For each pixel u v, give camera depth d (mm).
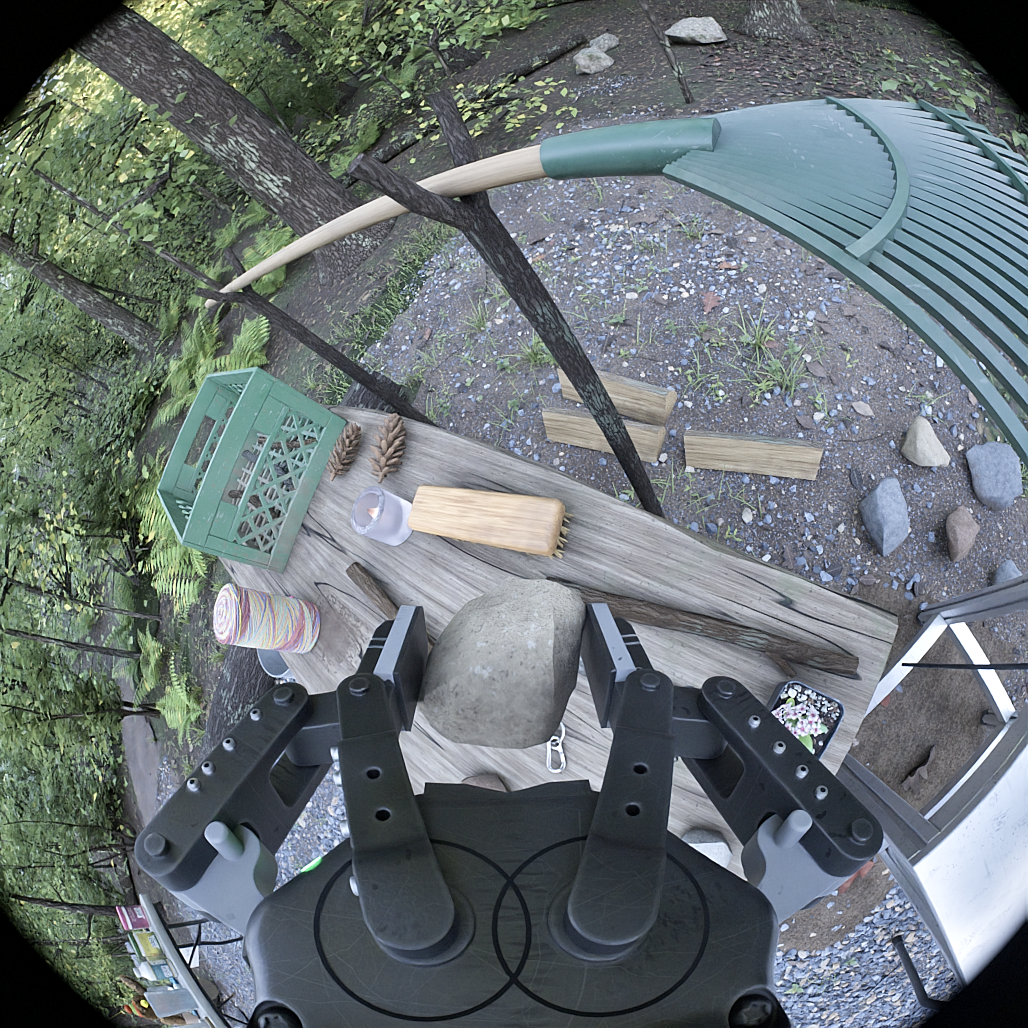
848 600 269
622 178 1563
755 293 1076
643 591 362
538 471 456
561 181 1784
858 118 95
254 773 59
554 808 59
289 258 435
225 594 452
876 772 565
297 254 419
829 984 325
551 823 56
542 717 108
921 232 77
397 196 224
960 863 103
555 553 399
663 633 341
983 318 62
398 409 1091
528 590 128
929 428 650
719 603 325
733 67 1592
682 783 287
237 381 644
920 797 471
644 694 85
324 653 535
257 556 597
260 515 733
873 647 245
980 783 137
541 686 109
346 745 64
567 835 53
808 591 289
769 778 59
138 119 1226
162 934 570
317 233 366
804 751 62
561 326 402
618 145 160
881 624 247
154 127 3741
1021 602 267
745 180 121
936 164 71
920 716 551
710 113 1488
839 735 237
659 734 68
